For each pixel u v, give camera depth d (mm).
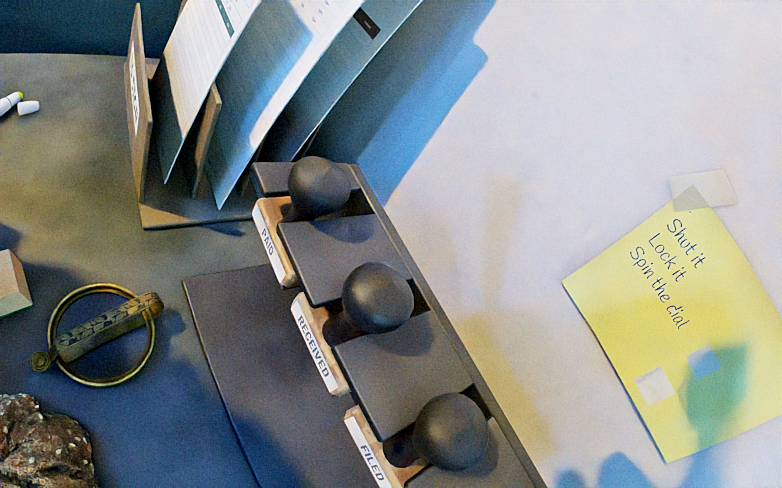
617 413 209
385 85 322
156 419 191
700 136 162
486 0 240
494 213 262
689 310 173
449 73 273
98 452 159
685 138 168
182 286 250
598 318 213
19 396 138
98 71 311
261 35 268
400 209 328
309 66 230
